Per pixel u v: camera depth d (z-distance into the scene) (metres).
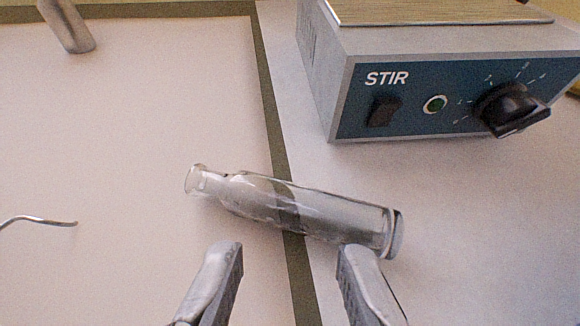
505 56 0.129
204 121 0.196
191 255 0.126
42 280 0.117
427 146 0.181
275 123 0.197
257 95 0.221
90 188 0.152
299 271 0.122
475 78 0.138
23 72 0.239
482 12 0.157
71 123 0.190
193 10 0.362
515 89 0.139
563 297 0.116
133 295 0.114
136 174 0.160
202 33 0.308
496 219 0.142
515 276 0.122
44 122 0.191
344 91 0.137
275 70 0.250
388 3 0.165
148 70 0.245
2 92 0.217
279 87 0.229
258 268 0.123
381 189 0.155
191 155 0.172
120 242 0.130
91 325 0.106
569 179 0.163
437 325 0.108
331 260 0.125
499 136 0.142
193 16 0.346
